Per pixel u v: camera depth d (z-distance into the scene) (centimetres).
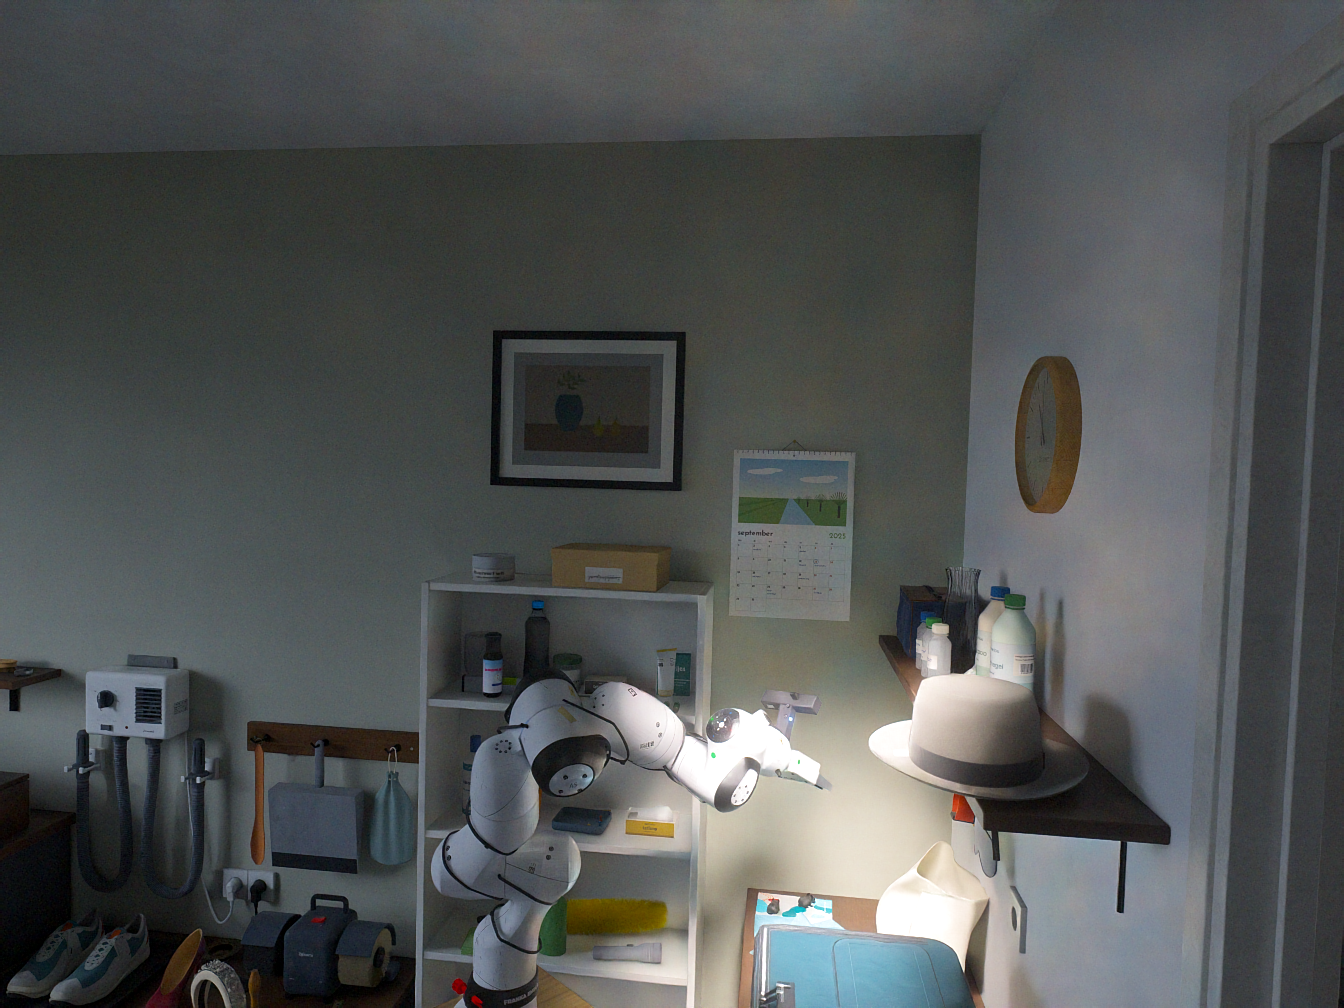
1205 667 89.1
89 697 234.5
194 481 238.9
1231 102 87.7
